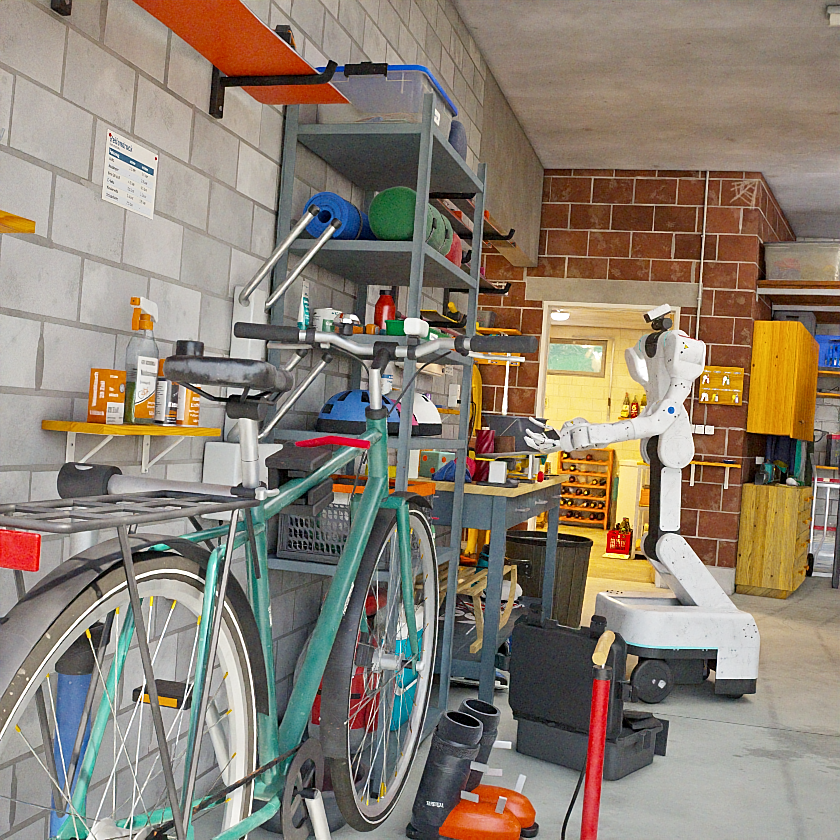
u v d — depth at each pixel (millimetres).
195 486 1660
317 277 3321
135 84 2190
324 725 1831
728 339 7261
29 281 1893
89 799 2210
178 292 2444
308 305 3010
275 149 2925
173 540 1166
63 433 2033
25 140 1847
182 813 1120
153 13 2137
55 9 1886
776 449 8058
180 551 1279
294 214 3095
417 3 4174
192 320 2522
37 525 889
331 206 2958
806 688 4520
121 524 969
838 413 9230
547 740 3277
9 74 1788
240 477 2624
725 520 7247
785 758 3466
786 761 3432
